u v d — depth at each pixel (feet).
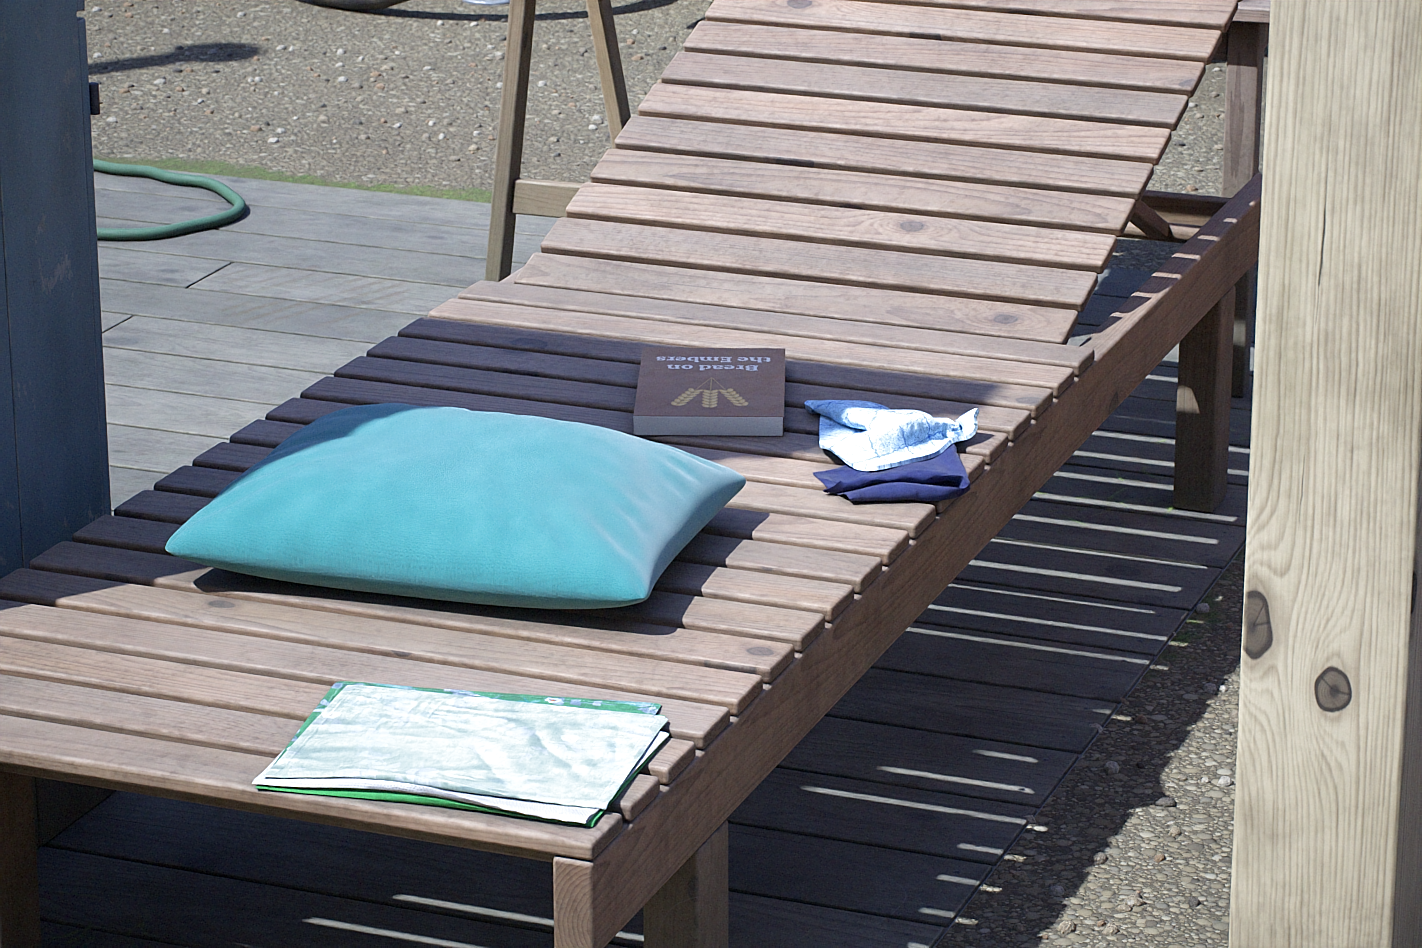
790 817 11.127
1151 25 13.395
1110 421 14.510
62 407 10.766
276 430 11.093
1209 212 14.023
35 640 9.621
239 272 16.402
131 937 10.431
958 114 13.053
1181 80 13.070
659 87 13.424
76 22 10.601
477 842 9.328
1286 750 7.664
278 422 11.161
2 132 10.312
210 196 17.560
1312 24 7.218
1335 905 7.723
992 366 11.655
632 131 13.202
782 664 9.464
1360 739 7.600
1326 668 7.582
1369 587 7.501
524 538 9.637
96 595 9.855
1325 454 7.454
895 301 12.169
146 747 8.932
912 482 10.561
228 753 8.899
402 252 16.685
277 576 9.823
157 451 14.197
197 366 15.166
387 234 16.954
